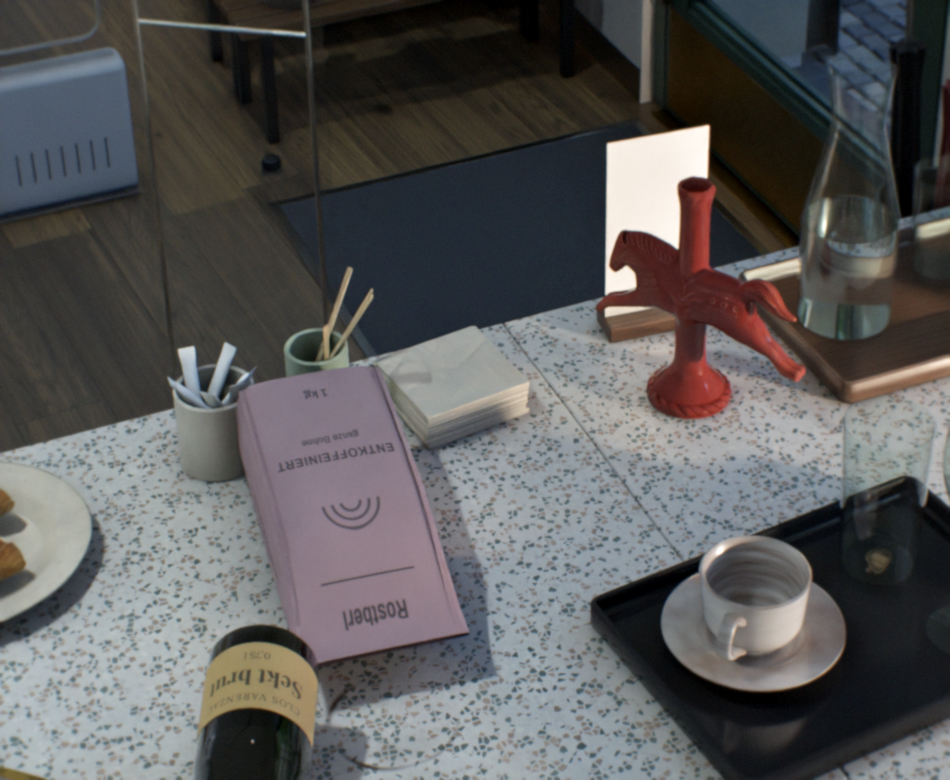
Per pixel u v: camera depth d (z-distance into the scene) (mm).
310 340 2027
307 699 1618
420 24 5023
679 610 1769
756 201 4302
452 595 1750
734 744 1664
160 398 3803
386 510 1781
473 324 3964
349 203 4342
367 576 1748
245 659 1617
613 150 2056
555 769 1657
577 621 1796
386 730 1697
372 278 4105
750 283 1956
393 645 1712
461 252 4175
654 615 1788
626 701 1716
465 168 4448
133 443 2020
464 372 2037
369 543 1761
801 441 1994
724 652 1684
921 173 3402
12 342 3962
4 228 4301
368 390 1909
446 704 1719
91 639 1796
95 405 3790
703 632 1755
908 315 2149
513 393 2023
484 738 1686
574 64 4833
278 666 1615
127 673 1760
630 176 2076
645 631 1772
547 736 1686
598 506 1922
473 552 1874
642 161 2072
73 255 4210
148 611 1822
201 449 1950
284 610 1759
